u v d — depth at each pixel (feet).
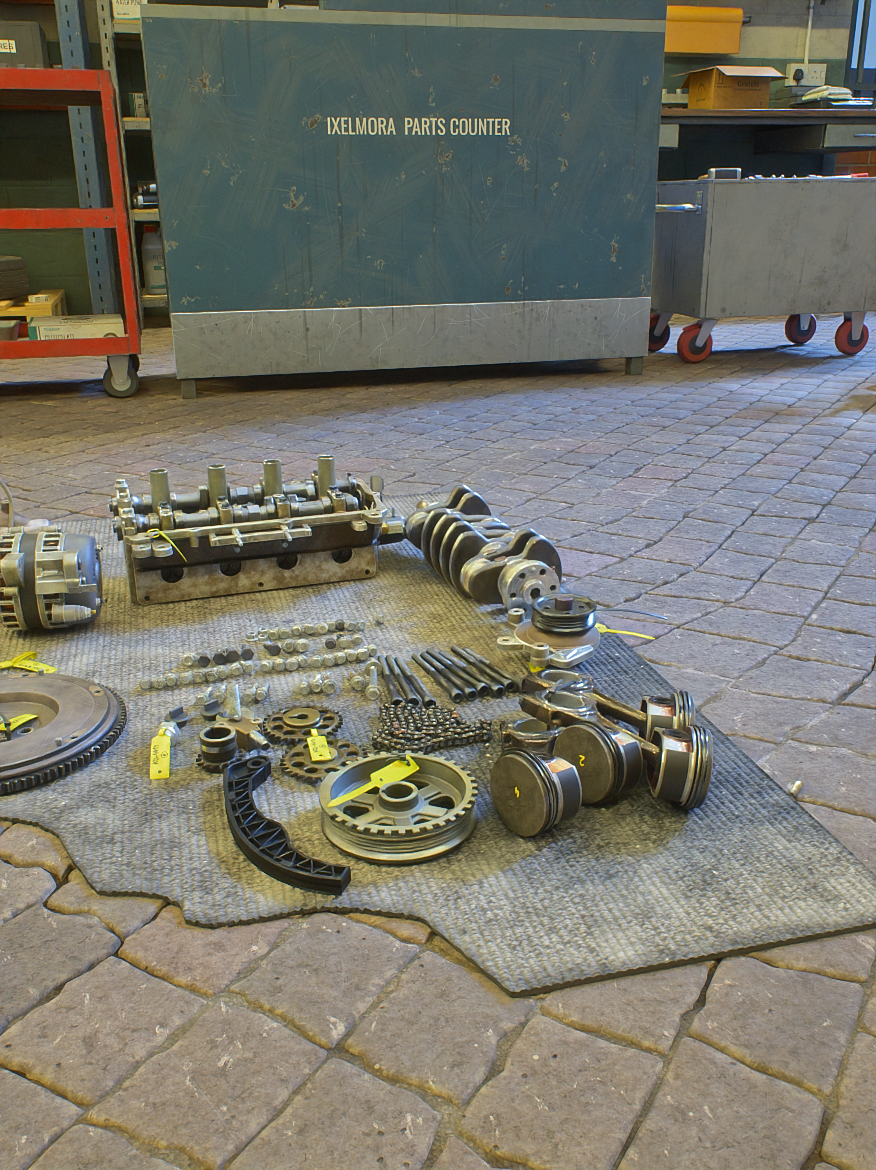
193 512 5.251
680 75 18.089
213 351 9.935
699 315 11.470
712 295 11.431
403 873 2.908
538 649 3.980
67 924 2.751
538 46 9.795
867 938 2.667
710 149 18.637
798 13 18.258
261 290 9.873
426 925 2.729
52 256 16.549
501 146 9.999
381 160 9.769
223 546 4.832
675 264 11.876
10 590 4.285
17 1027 2.411
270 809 3.219
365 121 9.625
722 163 18.775
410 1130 2.134
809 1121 2.145
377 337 10.280
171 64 9.090
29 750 3.403
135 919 2.768
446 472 7.257
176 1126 2.149
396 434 8.452
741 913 2.734
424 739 3.550
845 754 3.546
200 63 9.143
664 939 2.638
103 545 5.719
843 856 2.966
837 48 18.628
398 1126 2.143
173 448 8.047
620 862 2.945
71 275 16.708
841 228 11.558
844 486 6.844
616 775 3.117
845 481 6.926
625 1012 2.433
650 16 9.961
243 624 4.632
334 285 10.025
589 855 2.975
